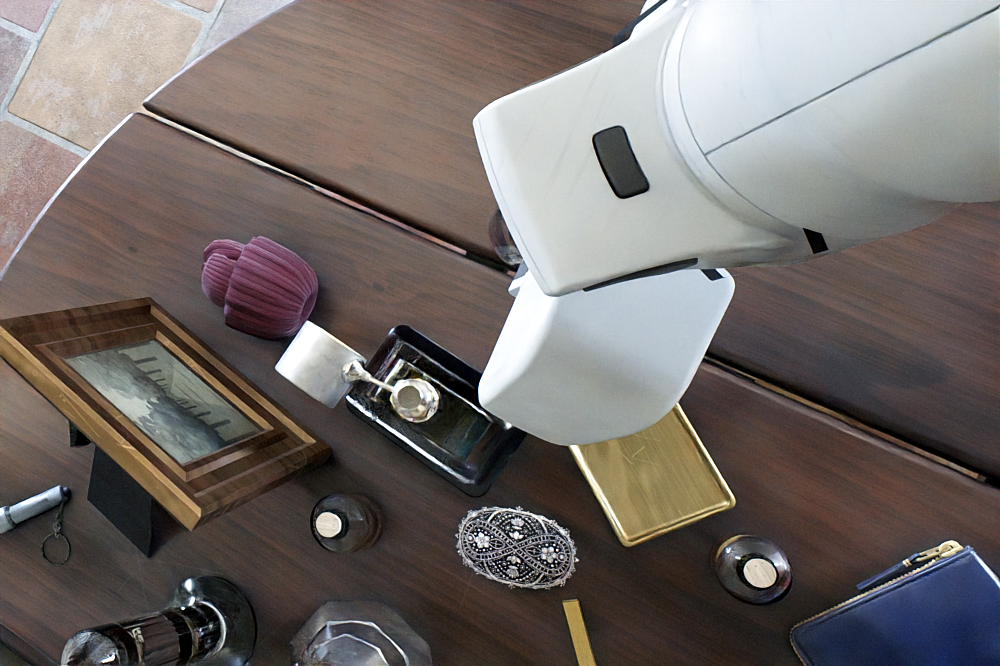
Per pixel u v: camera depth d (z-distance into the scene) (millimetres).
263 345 939
